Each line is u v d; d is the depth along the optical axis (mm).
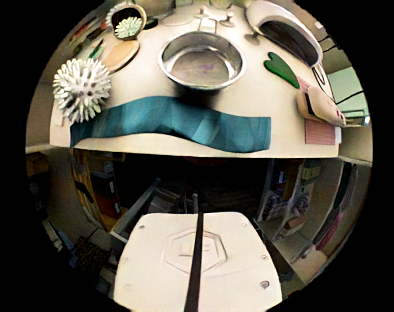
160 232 58
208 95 100
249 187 927
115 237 193
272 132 117
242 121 111
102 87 73
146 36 92
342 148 259
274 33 96
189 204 671
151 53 98
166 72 74
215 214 83
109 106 101
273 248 741
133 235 50
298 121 119
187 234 59
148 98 103
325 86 123
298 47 102
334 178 317
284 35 97
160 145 110
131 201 866
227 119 110
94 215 439
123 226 255
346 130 204
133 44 86
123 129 102
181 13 88
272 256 670
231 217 77
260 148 115
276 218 854
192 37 79
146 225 64
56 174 274
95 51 70
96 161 578
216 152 114
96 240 436
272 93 113
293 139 121
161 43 97
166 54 82
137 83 101
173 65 102
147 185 863
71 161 396
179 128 106
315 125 121
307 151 125
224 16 94
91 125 99
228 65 105
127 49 85
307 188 527
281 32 96
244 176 913
